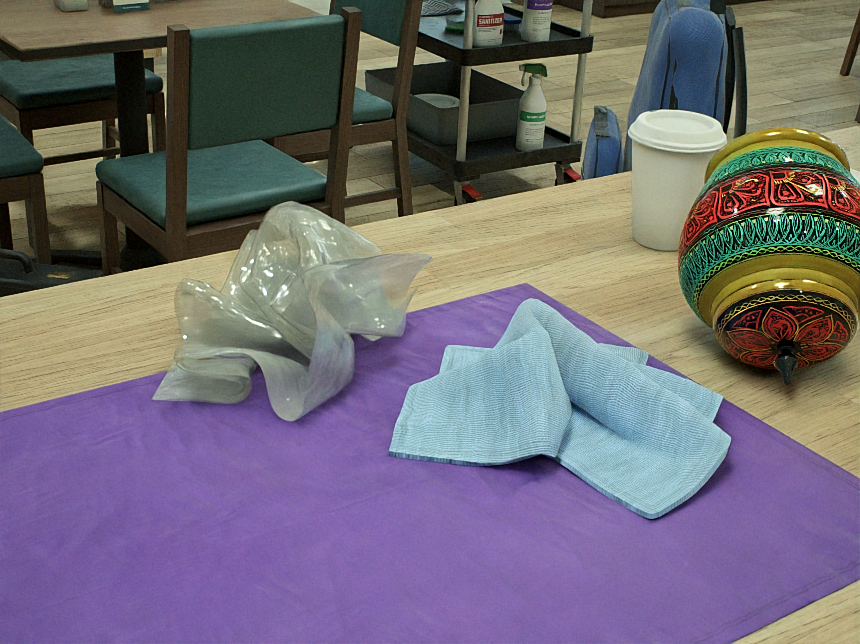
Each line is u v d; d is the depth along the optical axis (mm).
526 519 758
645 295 1073
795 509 781
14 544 712
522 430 801
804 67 5865
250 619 662
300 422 851
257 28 2401
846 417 893
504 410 818
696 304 950
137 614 661
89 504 751
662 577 711
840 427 879
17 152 2830
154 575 692
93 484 771
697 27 1628
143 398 871
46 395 870
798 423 882
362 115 3299
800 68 5843
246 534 731
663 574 714
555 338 868
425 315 1015
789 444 853
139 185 2666
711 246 910
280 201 2697
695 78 1654
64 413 847
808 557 735
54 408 853
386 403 880
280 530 736
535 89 3825
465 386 846
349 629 658
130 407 859
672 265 1137
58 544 714
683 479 792
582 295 1067
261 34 2407
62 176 4029
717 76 1660
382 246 1147
